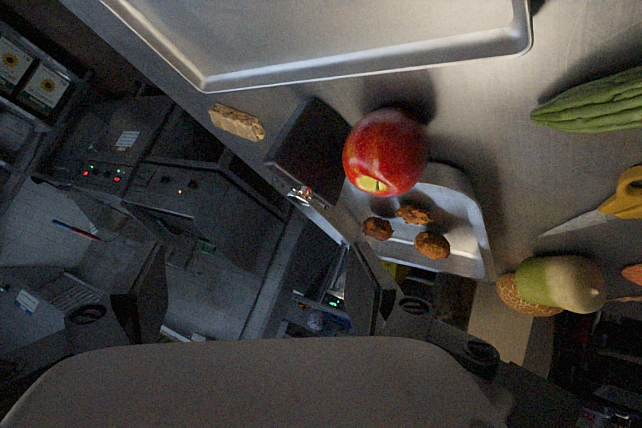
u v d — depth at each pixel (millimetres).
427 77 302
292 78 346
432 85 308
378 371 84
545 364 1574
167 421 68
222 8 311
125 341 100
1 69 2540
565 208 403
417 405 76
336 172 402
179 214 2085
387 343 95
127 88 3024
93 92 3221
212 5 312
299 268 2348
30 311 2420
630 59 226
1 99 2512
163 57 390
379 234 616
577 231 438
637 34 212
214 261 2555
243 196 2068
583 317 1946
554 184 370
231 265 2464
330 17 277
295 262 2305
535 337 845
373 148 320
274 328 2249
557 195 386
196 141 2593
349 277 162
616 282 527
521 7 214
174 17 345
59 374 80
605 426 3271
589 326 1824
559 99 257
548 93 272
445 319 654
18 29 2778
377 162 320
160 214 2232
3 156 2857
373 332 134
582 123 243
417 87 317
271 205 2258
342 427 69
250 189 2101
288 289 2294
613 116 225
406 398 77
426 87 313
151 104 2493
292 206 2462
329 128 390
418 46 270
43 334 2243
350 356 89
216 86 415
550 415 96
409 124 324
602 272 515
